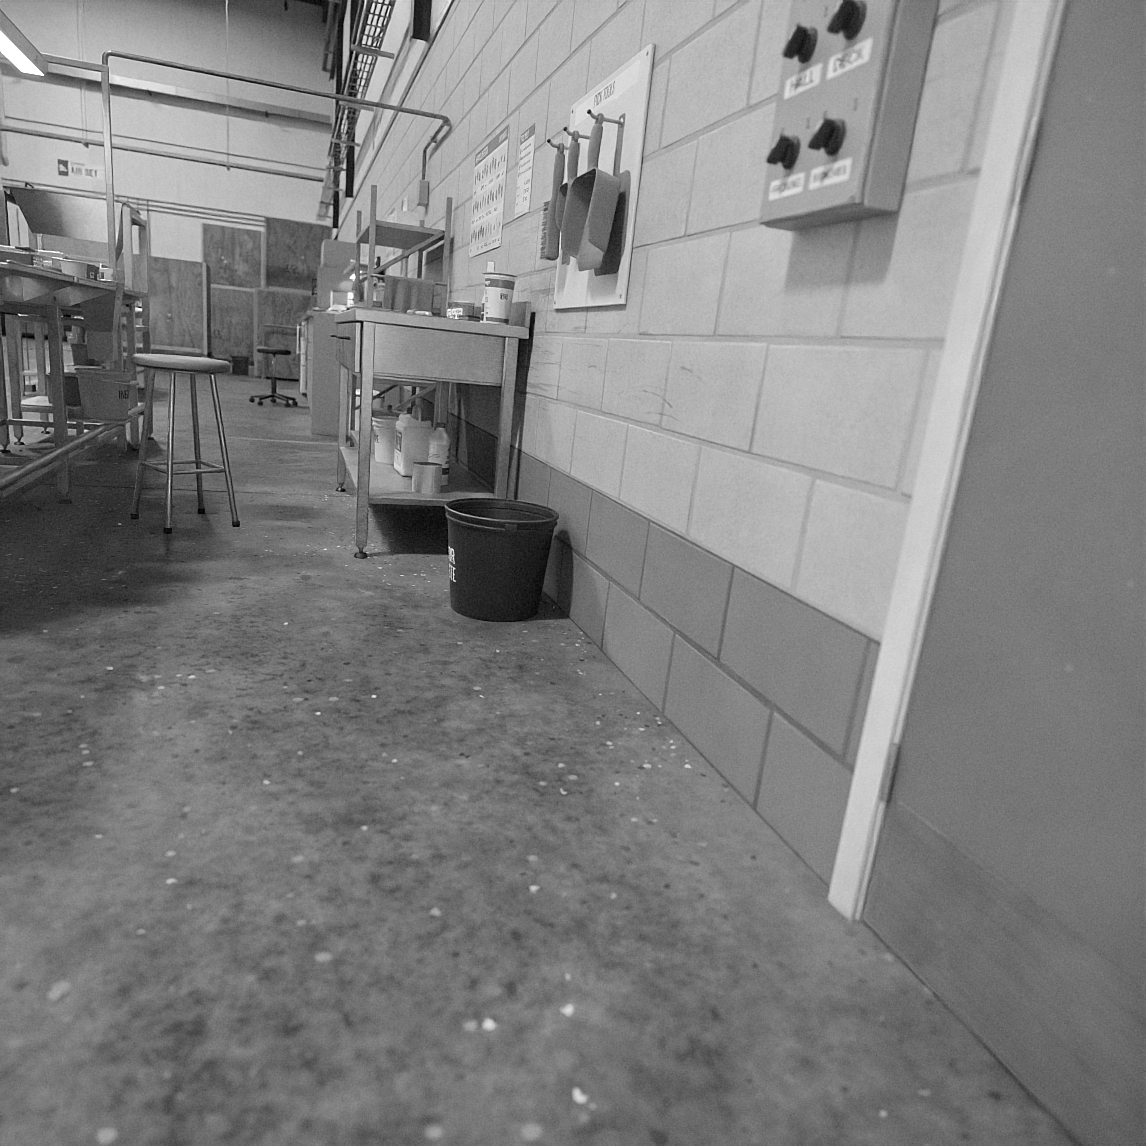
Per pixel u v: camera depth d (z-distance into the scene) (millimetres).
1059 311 923
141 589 2377
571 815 1438
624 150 2110
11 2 16152
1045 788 933
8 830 1239
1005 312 993
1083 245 896
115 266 4128
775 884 1302
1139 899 829
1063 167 920
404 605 2479
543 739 1711
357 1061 907
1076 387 902
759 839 1424
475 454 3812
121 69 16985
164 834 1268
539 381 2844
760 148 1517
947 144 1082
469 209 4009
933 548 1088
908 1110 918
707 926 1187
